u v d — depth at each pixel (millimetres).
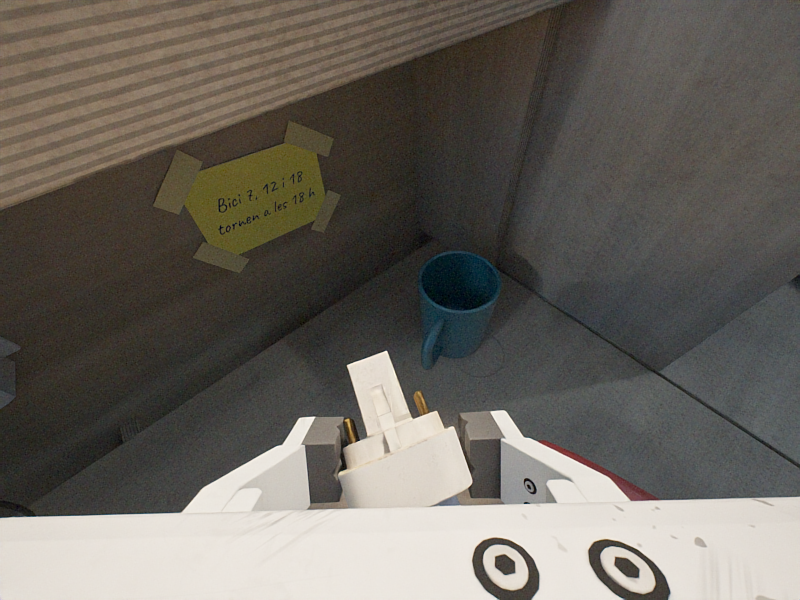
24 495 327
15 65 70
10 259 215
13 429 281
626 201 259
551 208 316
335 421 95
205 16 85
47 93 76
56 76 75
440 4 127
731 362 324
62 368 278
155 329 313
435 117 341
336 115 305
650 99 212
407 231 489
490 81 270
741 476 264
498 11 147
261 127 268
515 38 236
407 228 485
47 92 75
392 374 94
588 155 262
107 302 270
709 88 189
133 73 83
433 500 73
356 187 373
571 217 305
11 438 285
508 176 309
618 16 202
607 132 242
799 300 362
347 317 396
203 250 296
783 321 348
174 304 311
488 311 286
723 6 169
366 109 322
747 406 297
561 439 291
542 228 338
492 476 84
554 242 336
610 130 240
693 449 278
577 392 317
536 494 74
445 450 78
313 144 305
